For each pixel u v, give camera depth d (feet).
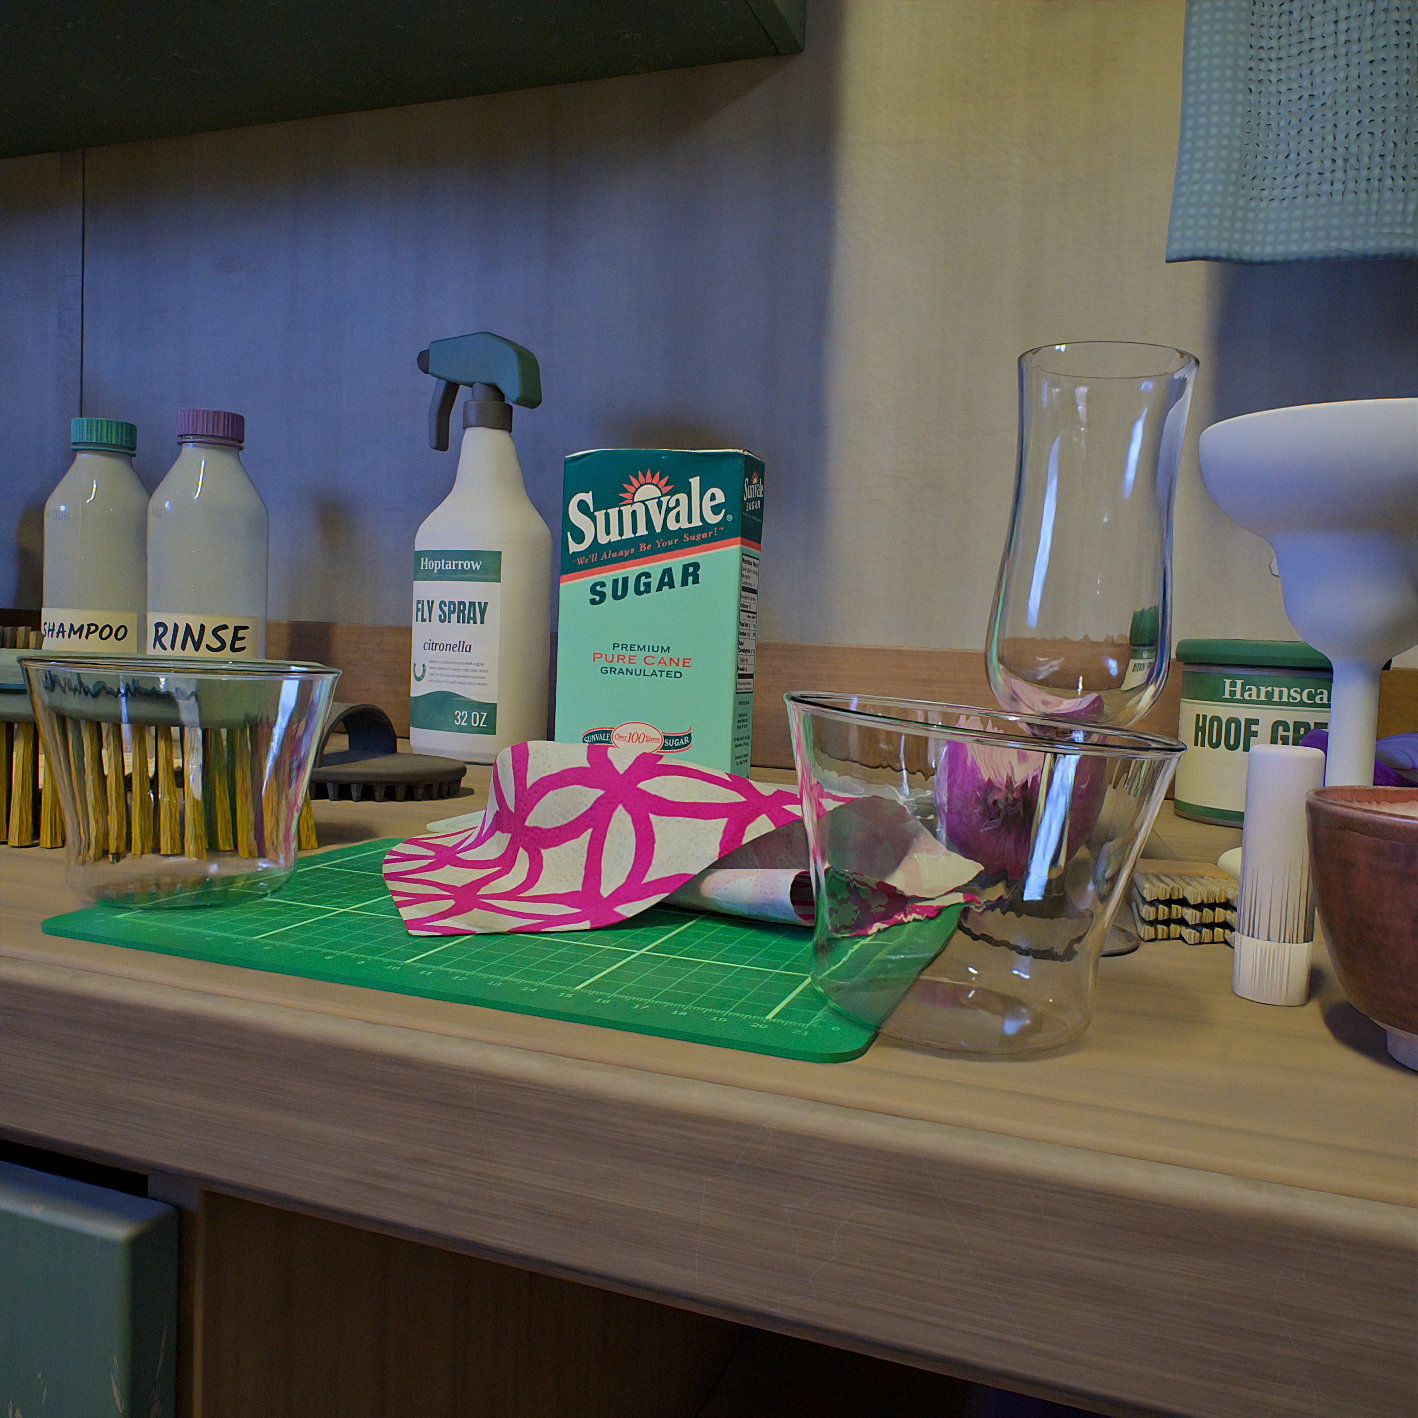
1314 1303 0.672
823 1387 2.524
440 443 2.759
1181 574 2.543
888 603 2.763
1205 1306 0.693
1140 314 2.549
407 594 3.212
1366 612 1.486
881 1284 0.759
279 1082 0.918
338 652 3.211
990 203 2.646
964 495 2.693
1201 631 2.534
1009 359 2.646
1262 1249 0.681
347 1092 0.896
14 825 1.508
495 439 2.645
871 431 2.759
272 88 3.070
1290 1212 0.677
